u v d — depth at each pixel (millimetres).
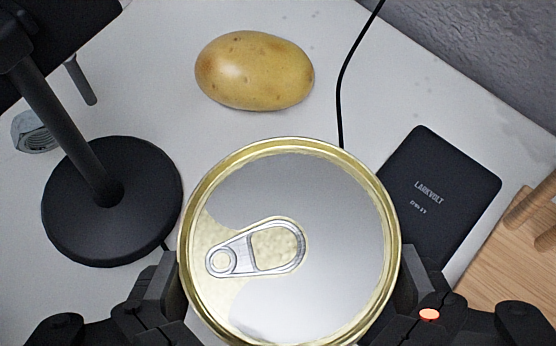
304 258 205
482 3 394
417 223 377
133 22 453
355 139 417
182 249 208
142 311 172
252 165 216
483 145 417
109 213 379
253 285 203
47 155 409
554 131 437
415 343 144
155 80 433
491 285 366
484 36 415
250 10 459
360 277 201
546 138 420
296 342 196
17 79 249
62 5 259
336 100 426
